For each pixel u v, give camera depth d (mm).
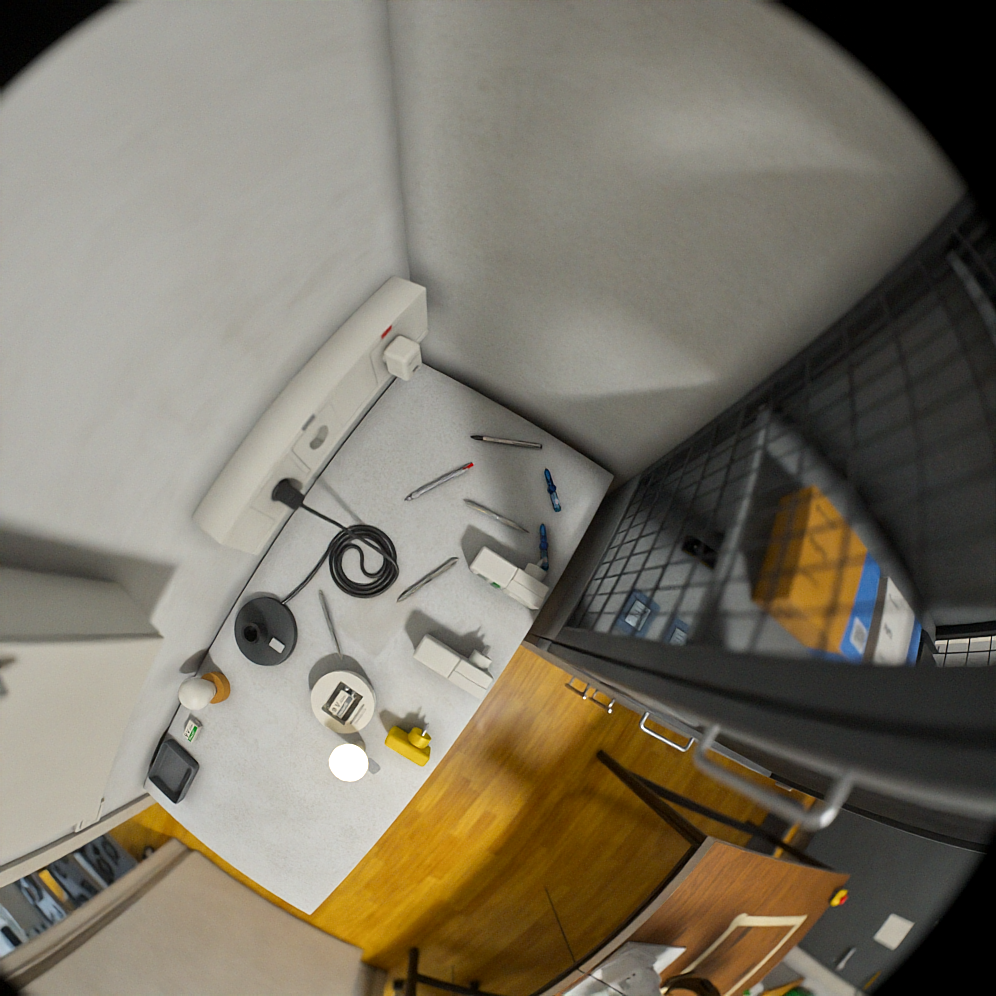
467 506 678
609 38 87
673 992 413
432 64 170
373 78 184
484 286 477
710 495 544
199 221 197
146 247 173
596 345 462
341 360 462
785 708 140
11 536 179
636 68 107
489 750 1378
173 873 971
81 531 261
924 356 115
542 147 235
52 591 220
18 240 73
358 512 675
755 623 268
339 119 211
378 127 251
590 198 267
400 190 364
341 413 516
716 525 599
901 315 114
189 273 227
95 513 271
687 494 587
